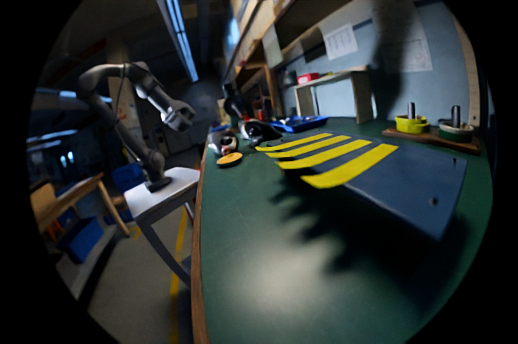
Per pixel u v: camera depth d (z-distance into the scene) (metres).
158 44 2.976
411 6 0.209
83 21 0.766
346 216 0.145
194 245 0.149
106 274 0.629
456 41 0.132
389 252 0.086
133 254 0.922
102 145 4.666
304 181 0.241
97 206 1.994
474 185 0.075
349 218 0.141
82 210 1.854
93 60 1.634
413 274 0.056
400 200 0.067
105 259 0.789
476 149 0.107
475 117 0.147
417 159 0.098
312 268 0.101
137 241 1.098
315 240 0.129
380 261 0.083
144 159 0.442
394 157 0.115
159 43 2.952
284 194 0.220
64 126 3.494
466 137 0.136
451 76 0.208
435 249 0.061
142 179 2.214
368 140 0.175
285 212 0.181
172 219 1.445
